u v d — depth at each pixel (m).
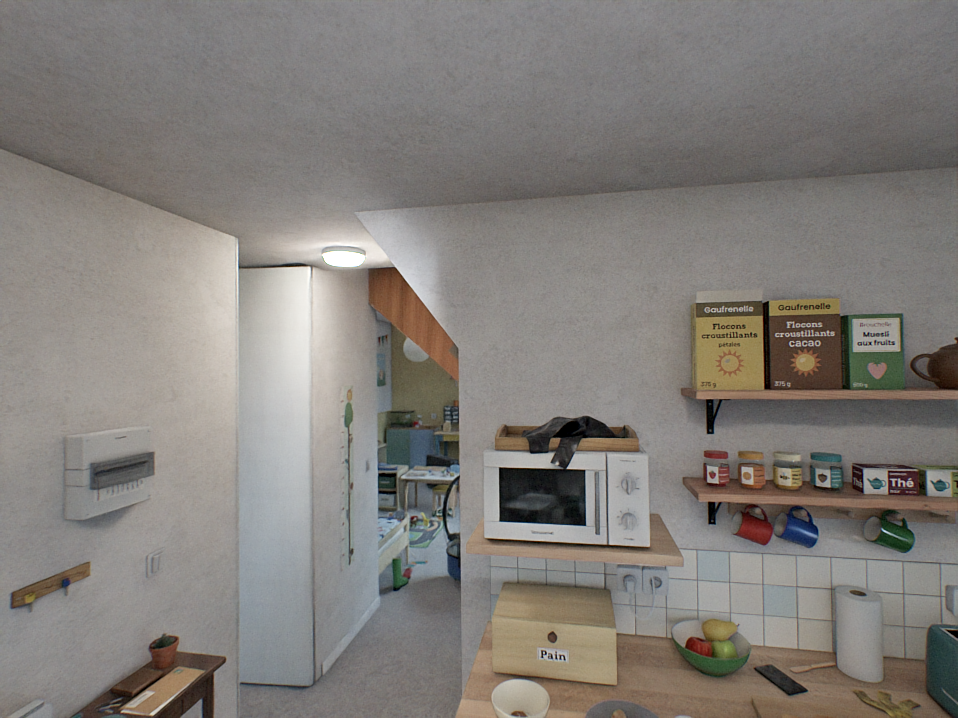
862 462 1.586
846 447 1.595
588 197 1.760
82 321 1.565
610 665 1.427
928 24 0.891
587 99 1.130
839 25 0.891
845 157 1.466
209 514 2.094
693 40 0.928
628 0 0.825
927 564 1.540
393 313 3.681
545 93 1.103
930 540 1.547
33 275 1.425
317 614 2.931
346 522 3.313
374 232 1.912
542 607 1.552
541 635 1.465
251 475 2.898
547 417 1.777
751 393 1.448
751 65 1.008
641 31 0.902
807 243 1.624
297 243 2.403
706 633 1.562
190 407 1.999
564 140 1.335
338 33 0.898
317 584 2.936
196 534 2.021
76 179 1.552
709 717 1.302
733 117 1.220
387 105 1.147
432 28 0.887
